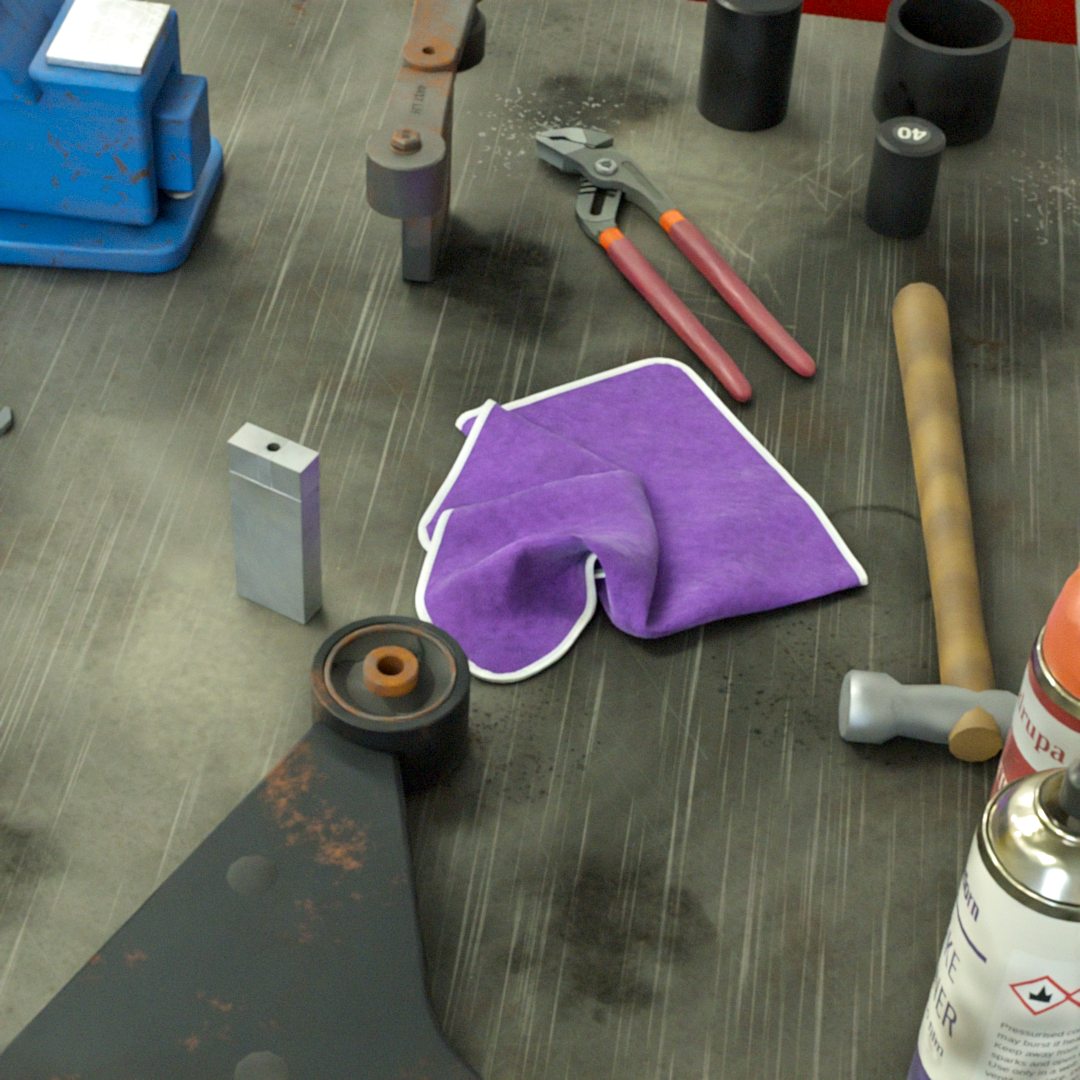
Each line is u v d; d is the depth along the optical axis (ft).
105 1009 3.073
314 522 3.633
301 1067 3.024
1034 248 4.569
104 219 4.386
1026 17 5.340
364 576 3.835
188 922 3.179
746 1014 3.257
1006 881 2.639
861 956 3.338
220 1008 3.083
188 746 3.557
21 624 3.722
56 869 3.379
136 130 4.235
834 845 3.480
